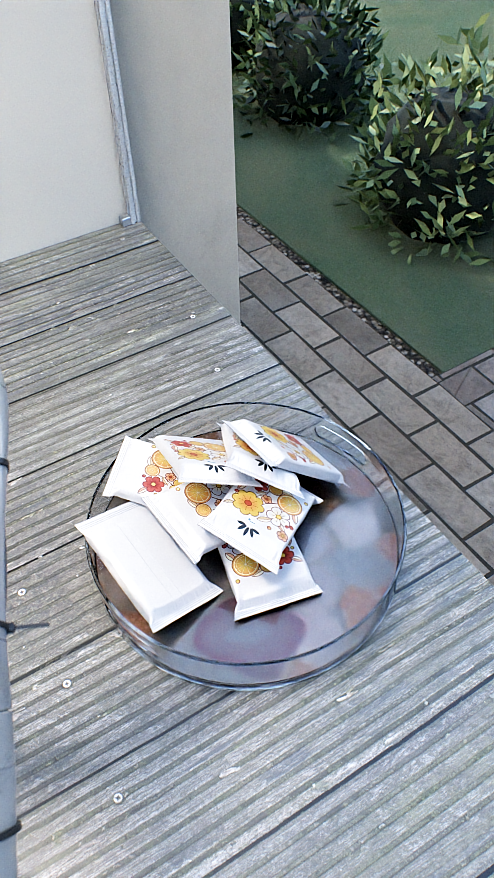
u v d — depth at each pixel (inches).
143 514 36.60
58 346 49.22
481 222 105.05
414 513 39.41
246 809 29.73
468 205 102.34
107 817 29.63
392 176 107.24
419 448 84.03
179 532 35.05
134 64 54.38
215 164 63.80
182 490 36.33
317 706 32.49
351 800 29.87
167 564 35.18
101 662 34.09
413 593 36.17
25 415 44.94
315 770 30.68
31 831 29.34
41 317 51.34
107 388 46.40
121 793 30.23
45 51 48.09
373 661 33.85
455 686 32.98
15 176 52.32
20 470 42.00
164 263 55.41
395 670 33.54
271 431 38.31
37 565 37.70
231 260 71.82
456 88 104.48
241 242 112.74
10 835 15.56
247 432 36.86
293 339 97.16
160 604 33.58
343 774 30.55
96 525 35.41
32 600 36.34
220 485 37.19
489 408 88.02
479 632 34.71
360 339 96.90
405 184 105.39
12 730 16.79
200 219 66.64
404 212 108.46
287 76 127.24
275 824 29.33
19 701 32.92
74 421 44.52
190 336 49.64
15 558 38.01
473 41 101.29
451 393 89.85
